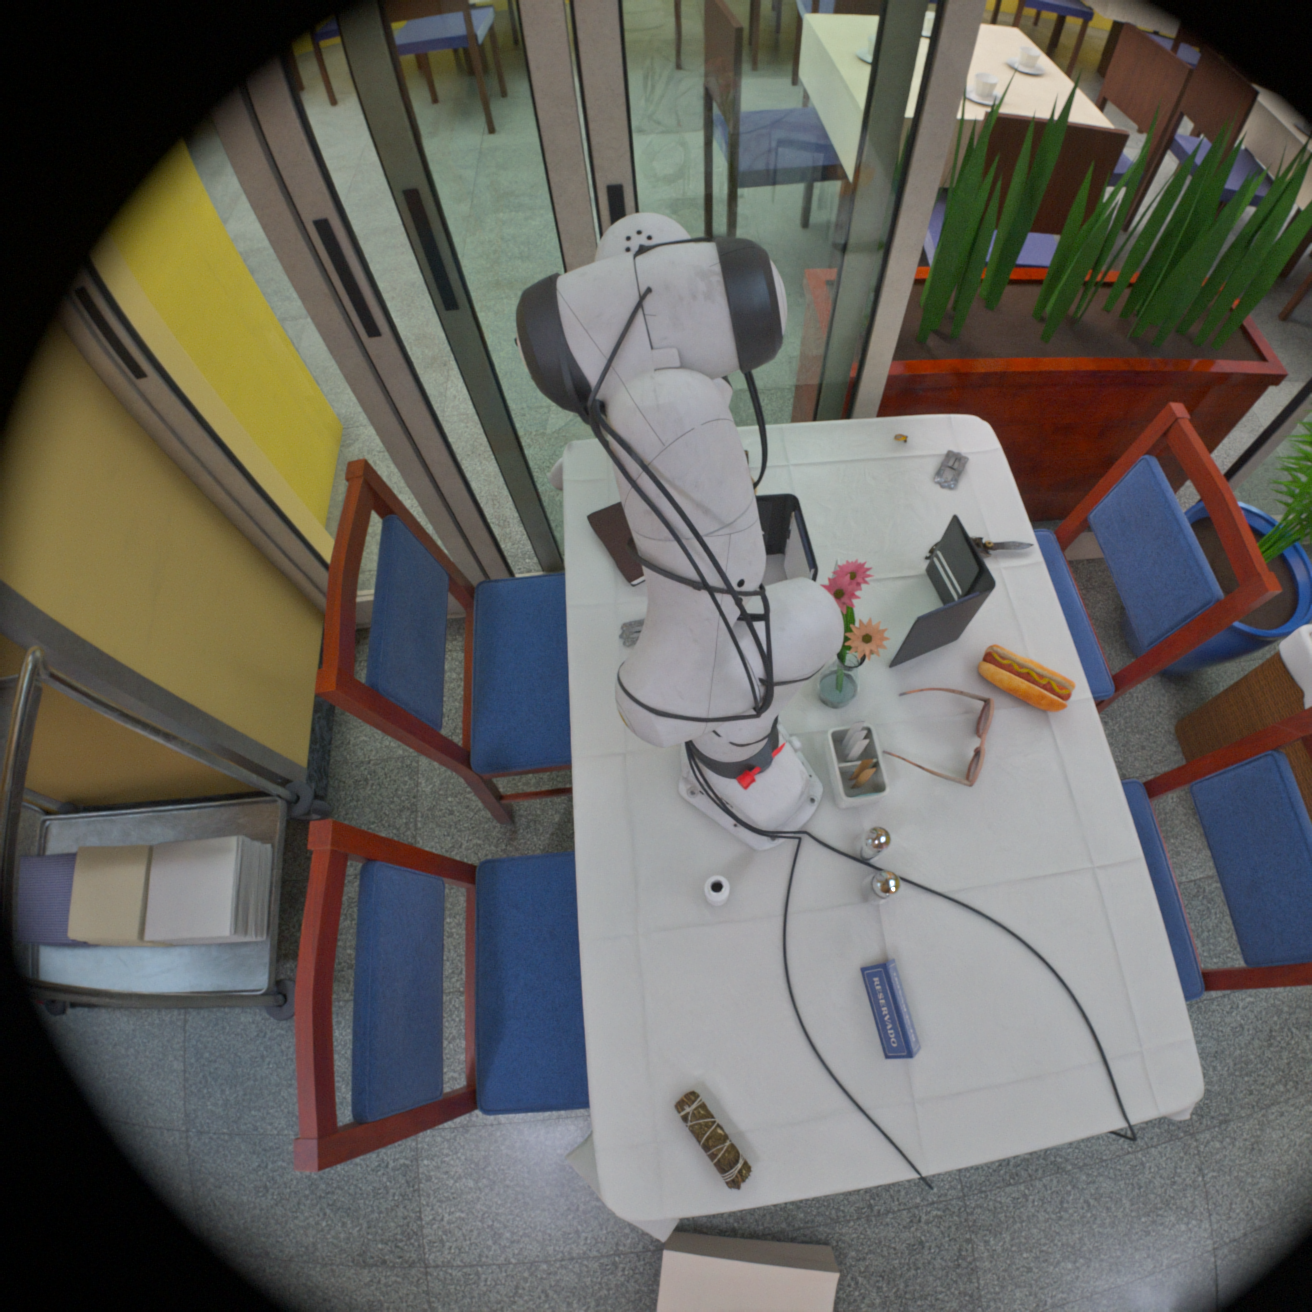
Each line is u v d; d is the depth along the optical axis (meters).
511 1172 1.390
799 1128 0.825
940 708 1.065
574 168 0.881
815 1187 0.793
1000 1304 1.312
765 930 0.922
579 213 0.944
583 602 1.108
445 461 1.369
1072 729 1.060
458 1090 1.040
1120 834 0.992
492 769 1.273
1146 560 1.284
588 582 1.125
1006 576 1.169
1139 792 1.306
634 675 0.648
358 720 1.789
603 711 1.037
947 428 1.298
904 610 1.133
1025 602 1.149
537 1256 1.323
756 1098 0.838
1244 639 1.609
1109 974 0.914
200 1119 1.370
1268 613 1.652
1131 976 0.913
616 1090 0.832
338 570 0.972
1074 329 1.624
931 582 1.157
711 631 0.603
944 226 1.440
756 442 1.261
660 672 0.633
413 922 0.959
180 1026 1.451
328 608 0.946
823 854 0.964
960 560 1.033
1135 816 1.284
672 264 0.491
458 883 1.160
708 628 0.601
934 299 1.464
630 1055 0.851
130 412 1.077
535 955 1.137
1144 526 1.285
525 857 1.210
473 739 1.294
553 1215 1.360
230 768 1.283
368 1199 1.342
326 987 0.777
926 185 0.968
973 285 1.450
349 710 0.960
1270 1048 1.545
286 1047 1.458
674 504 0.483
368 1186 1.354
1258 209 1.302
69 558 0.934
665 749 1.018
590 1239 1.345
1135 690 1.930
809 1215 1.385
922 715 1.059
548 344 0.501
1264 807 1.046
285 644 1.592
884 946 0.918
